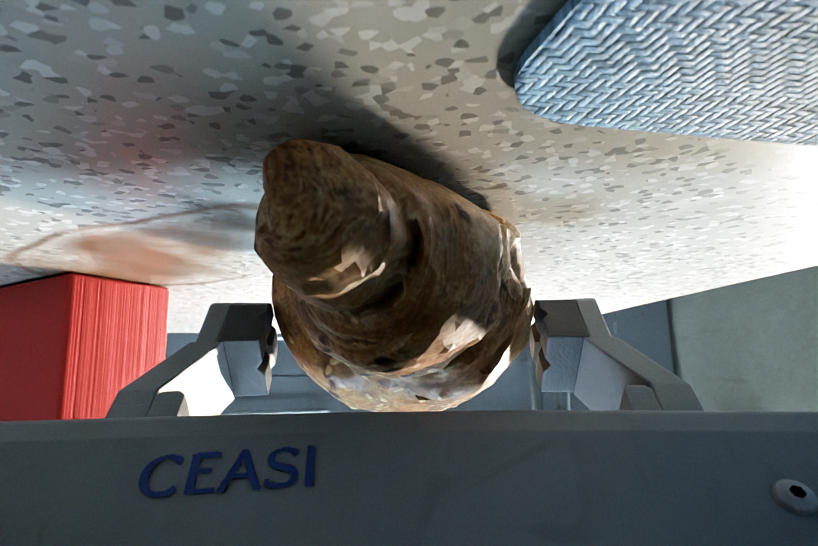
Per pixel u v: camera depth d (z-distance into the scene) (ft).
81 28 0.270
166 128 0.361
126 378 0.737
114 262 0.666
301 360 0.531
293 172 0.306
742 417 0.400
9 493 0.358
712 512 0.345
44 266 0.686
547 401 5.242
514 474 0.363
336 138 0.376
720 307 5.362
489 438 0.383
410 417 0.399
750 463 0.370
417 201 0.368
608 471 0.365
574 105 0.329
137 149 0.389
